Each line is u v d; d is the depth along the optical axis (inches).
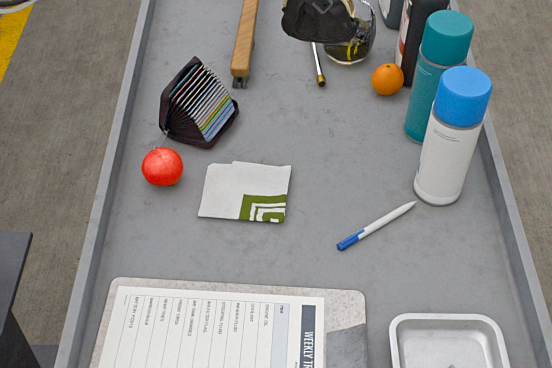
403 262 35.43
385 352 32.04
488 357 31.67
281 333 32.49
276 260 35.46
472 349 31.99
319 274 34.91
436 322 32.25
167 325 32.73
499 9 105.39
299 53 46.91
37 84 92.94
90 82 93.29
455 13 36.65
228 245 36.08
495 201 37.78
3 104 90.22
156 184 37.73
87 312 32.97
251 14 46.92
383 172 39.62
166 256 35.58
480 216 37.50
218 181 38.92
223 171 39.42
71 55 97.16
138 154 40.44
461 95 32.27
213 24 49.06
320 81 43.97
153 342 32.13
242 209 37.40
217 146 40.93
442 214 37.58
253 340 32.23
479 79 33.04
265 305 33.50
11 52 97.49
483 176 39.43
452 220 37.30
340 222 37.15
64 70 94.95
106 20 102.79
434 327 32.46
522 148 85.49
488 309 33.61
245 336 32.37
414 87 39.02
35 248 74.79
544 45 99.46
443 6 39.96
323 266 35.23
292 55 46.76
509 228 35.49
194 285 34.25
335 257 35.61
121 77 94.04
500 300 33.96
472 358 31.69
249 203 37.77
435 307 33.67
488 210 37.79
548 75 94.96
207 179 39.05
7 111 89.33
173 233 36.58
